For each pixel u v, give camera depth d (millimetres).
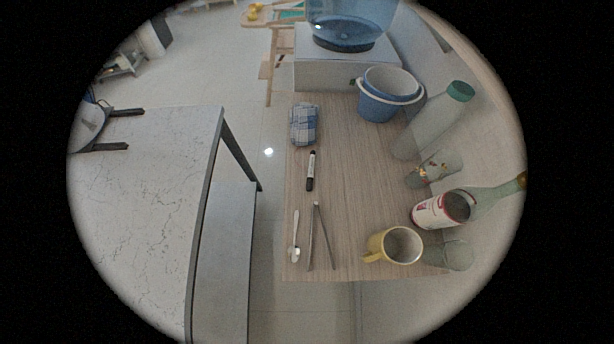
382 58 564
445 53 405
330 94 649
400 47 612
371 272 404
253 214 1071
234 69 1990
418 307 490
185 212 431
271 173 1429
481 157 337
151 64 2098
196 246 419
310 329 983
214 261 951
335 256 421
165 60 2122
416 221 426
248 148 1528
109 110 550
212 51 2172
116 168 482
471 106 353
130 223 416
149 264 376
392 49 592
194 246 410
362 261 375
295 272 406
